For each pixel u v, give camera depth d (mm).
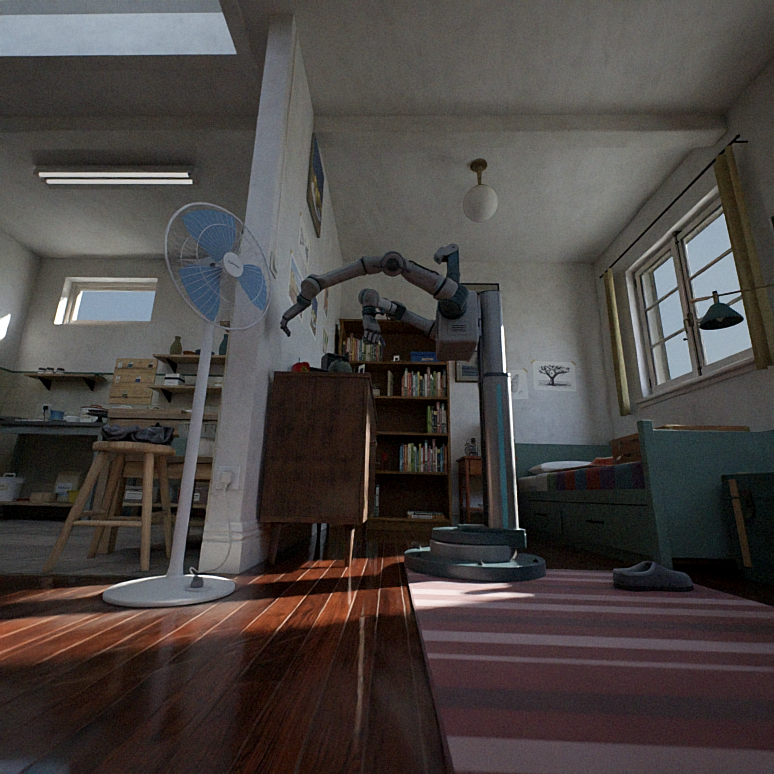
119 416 3293
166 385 3790
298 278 2302
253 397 1592
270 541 1637
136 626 846
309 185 2498
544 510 2903
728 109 2549
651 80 2386
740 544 1567
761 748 471
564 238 3853
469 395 3919
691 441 1763
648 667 692
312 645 768
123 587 1077
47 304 4287
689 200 2874
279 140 1897
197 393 1259
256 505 1652
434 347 4018
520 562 1476
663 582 1291
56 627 827
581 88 2443
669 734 495
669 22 2095
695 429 1846
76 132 2687
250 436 1566
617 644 799
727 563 1669
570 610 1035
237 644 762
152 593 1023
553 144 2679
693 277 2919
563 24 2117
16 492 3448
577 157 2937
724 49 2213
